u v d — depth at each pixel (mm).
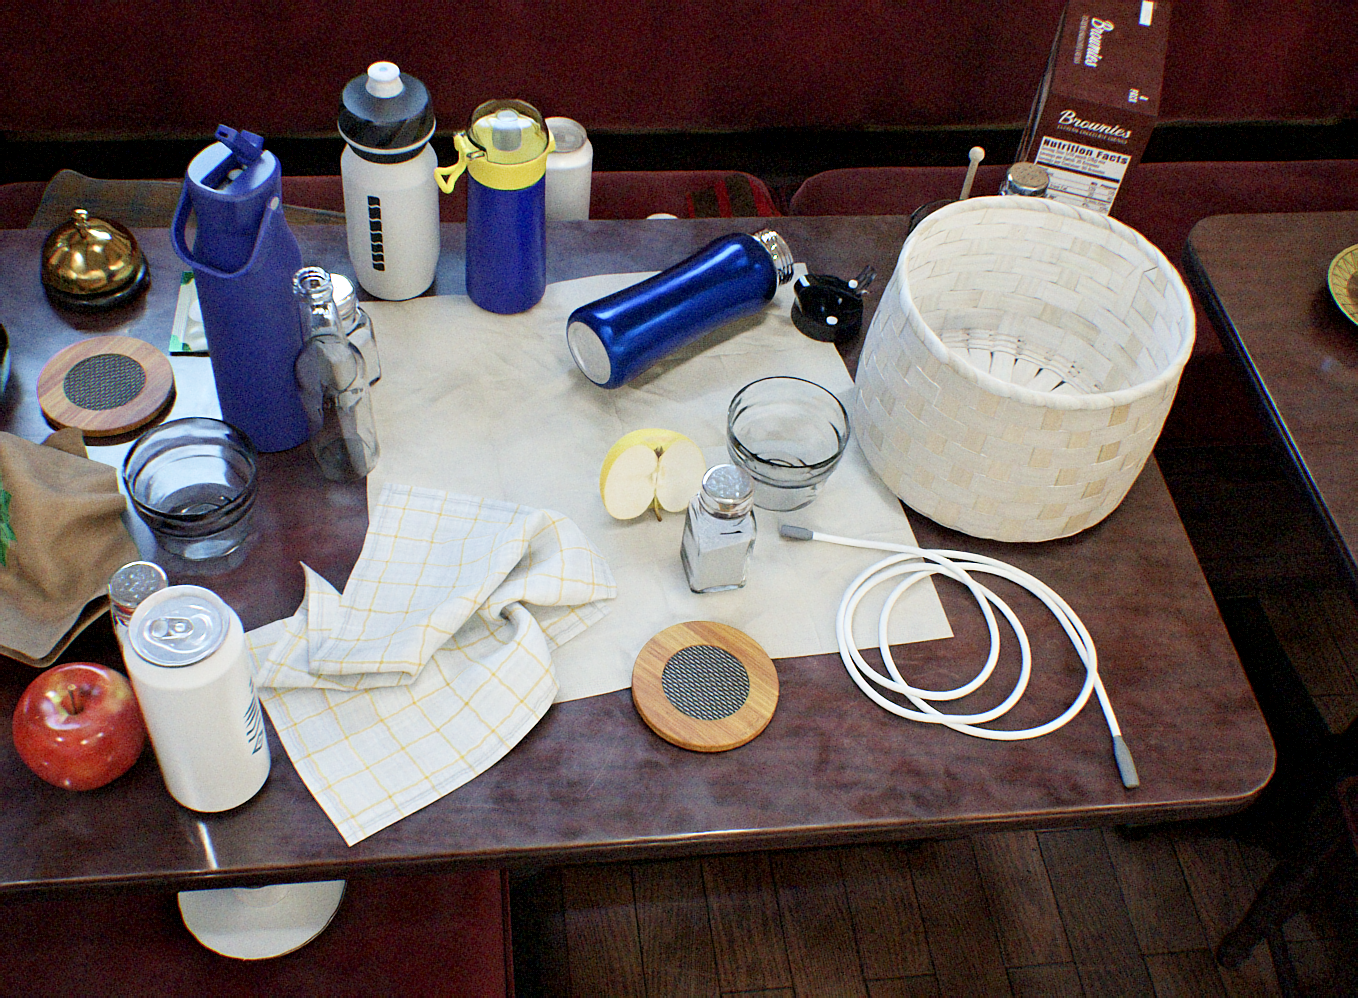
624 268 1333
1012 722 1076
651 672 1064
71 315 1247
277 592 1095
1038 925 1675
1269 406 1299
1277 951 1545
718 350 1278
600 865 1650
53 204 1625
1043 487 1116
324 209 1673
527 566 1108
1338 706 1886
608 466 1121
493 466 1181
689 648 1080
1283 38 1775
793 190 1857
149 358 1211
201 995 1144
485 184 1185
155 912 1183
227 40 1613
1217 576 1882
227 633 875
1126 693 1098
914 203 1760
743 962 1622
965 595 1141
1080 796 1043
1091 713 1085
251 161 1018
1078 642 1116
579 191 1539
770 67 1713
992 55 1740
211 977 1153
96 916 1178
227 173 1017
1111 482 1136
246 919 1178
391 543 1127
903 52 1720
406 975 1166
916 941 1652
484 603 1072
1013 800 1037
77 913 1178
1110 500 1162
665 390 1238
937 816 1025
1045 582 1155
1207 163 1856
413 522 1139
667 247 1354
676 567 1135
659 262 1342
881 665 1097
